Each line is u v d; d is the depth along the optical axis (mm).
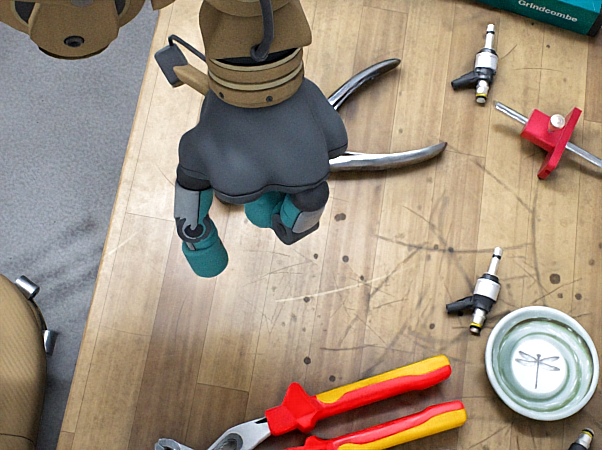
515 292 1004
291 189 712
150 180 1011
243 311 974
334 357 967
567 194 1044
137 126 1029
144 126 1030
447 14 1104
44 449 1801
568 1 1075
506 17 1109
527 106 1075
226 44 667
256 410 944
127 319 962
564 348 978
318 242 1004
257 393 949
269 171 708
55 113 2018
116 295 969
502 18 1108
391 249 1008
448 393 964
